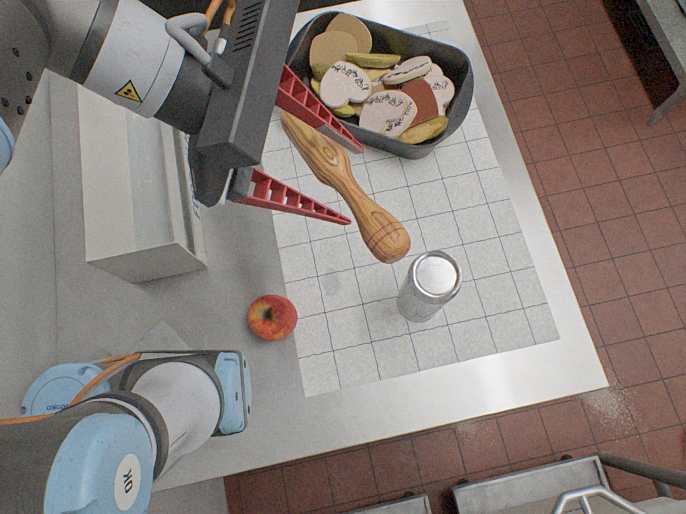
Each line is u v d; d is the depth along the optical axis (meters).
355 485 1.429
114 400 0.297
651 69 1.845
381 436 0.617
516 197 0.714
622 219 1.660
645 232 1.643
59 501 0.203
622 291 1.582
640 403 1.473
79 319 0.679
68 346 0.668
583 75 1.848
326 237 0.701
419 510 1.292
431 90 0.679
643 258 1.614
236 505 1.379
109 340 0.668
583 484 1.297
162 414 0.332
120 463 0.233
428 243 0.692
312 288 0.678
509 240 0.690
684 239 1.630
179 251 0.607
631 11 1.934
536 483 1.302
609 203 1.680
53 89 0.804
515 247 0.686
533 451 1.441
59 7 0.223
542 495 1.293
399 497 1.415
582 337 0.647
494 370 0.638
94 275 0.699
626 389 1.487
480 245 0.689
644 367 1.505
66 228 0.724
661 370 1.501
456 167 0.728
